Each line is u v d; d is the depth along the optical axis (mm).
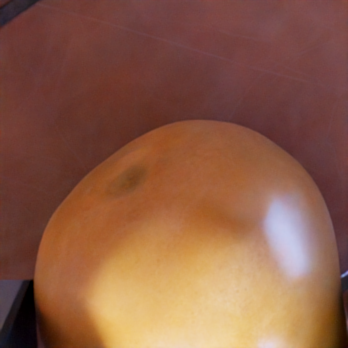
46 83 200
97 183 168
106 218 155
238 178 156
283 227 154
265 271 148
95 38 202
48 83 200
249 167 159
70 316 150
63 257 155
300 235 156
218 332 144
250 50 210
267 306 147
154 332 144
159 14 205
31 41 198
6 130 199
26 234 201
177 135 170
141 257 148
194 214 150
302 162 215
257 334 147
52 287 155
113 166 172
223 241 147
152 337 144
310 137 215
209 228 148
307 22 213
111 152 204
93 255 150
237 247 147
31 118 200
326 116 216
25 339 162
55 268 155
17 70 198
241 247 147
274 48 212
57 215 167
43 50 199
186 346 144
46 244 163
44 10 199
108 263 148
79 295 149
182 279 145
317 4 213
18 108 199
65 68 201
